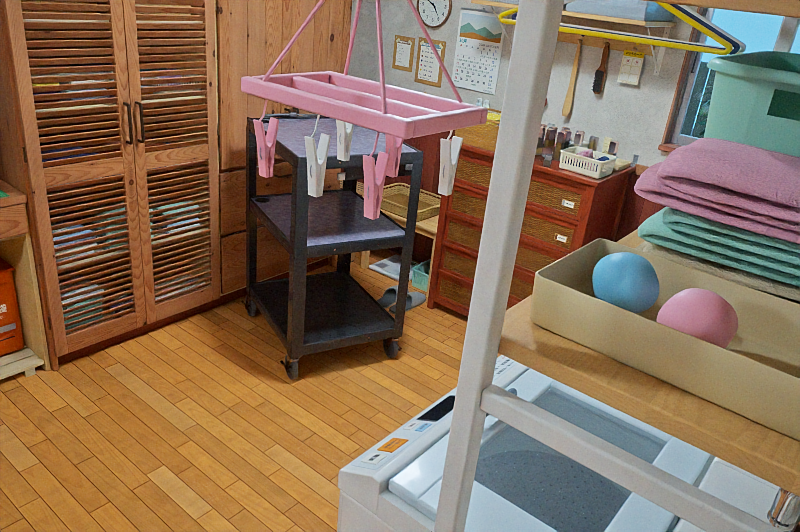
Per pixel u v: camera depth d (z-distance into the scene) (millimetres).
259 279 3598
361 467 1050
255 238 3259
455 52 3690
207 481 2338
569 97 3305
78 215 2666
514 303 3338
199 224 3275
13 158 2486
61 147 2524
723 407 451
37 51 2333
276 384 2909
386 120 551
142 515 2171
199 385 2847
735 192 573
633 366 486
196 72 2870
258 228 3466
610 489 1317
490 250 469
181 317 3332
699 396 460
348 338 2961
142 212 2883
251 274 3332
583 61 3248
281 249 3654
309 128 2939
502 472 1393
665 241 615
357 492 1048
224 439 2548
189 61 3040
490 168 3233
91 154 2713
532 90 416
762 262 566
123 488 2269
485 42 3553
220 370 2964
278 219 2922
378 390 2944
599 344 499
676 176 586
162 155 2866
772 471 406
